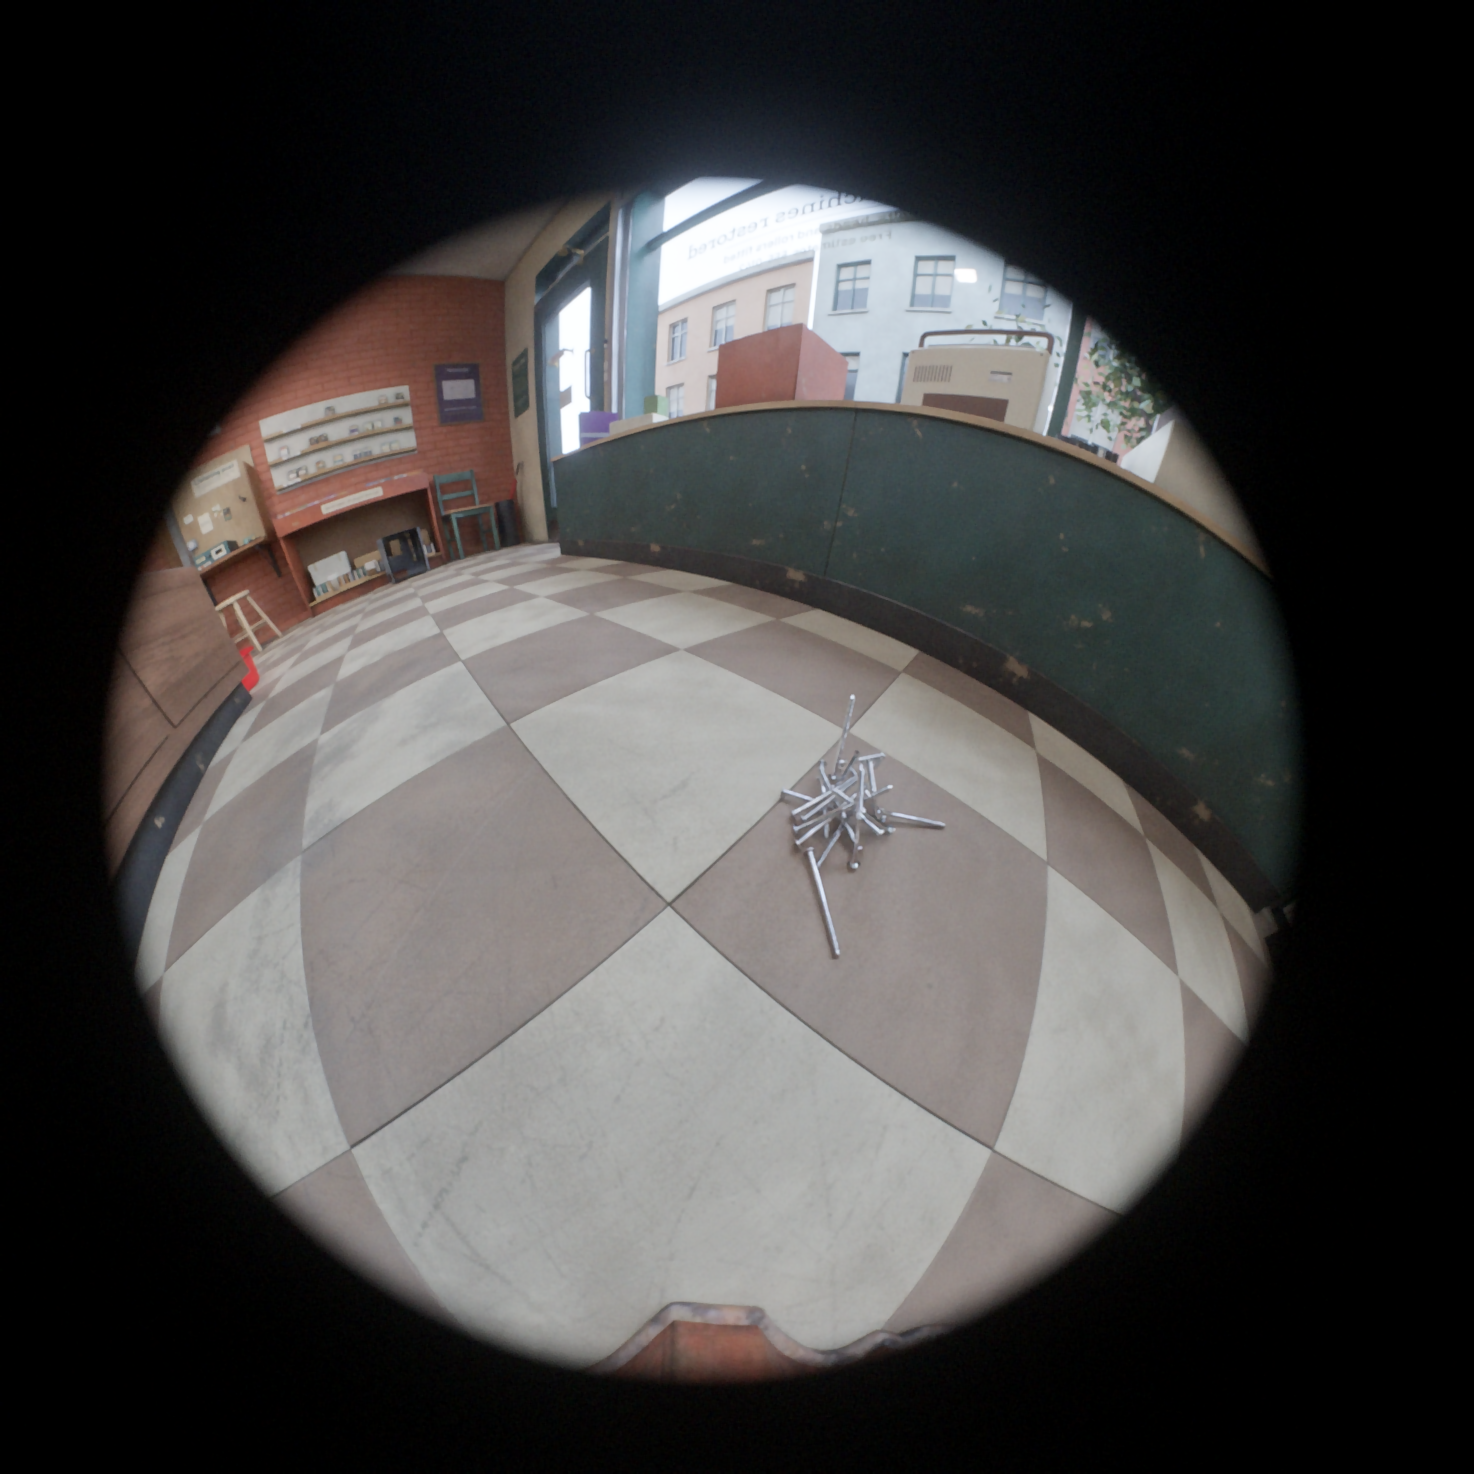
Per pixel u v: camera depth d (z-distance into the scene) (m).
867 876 0.236
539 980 0.168
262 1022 0.078
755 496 0.691
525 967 0.172
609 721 0.356
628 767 0.306
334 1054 0.094
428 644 0.551
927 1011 0.160
